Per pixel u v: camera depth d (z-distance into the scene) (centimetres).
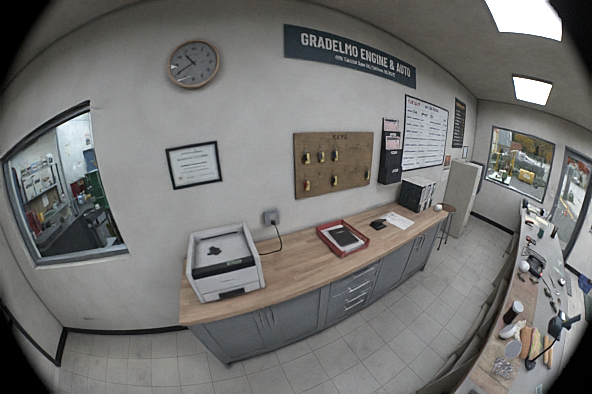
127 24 45.0
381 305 164.2
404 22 92.1
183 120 86.7
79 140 470.7
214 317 74.5
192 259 82.3
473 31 62.8
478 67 118.5
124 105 66.7
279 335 109.7
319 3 85.6
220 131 98.3
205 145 97.1
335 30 100.5
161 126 82.0
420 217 157.8
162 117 80.5
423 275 192.9
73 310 68.2
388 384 85.5
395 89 141.7
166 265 108.7
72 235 118.5
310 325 122.3
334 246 120.4
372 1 74.7
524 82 78.2
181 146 90.5
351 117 132.4
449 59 132.7
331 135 128.6
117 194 80.0
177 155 91.6
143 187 87.5
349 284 119.5
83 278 74.6
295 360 117.3
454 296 150.4
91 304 80.6
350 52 111.1
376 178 167.3
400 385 81.6
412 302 159.6
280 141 116.3
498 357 26.6
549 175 127.2
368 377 95.7
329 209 154.4
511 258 120.5
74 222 127.3
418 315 142.5
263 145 112.6
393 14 85.0
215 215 114.3
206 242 102.1
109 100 60.4
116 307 94.9
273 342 110.8
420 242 144.2
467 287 155.3
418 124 171.3
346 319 154.2
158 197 93.8
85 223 152.2
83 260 77.3
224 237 107.6
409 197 171.5
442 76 168.8
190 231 109.9
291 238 138.5
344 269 105.7
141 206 90.0
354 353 119.2
